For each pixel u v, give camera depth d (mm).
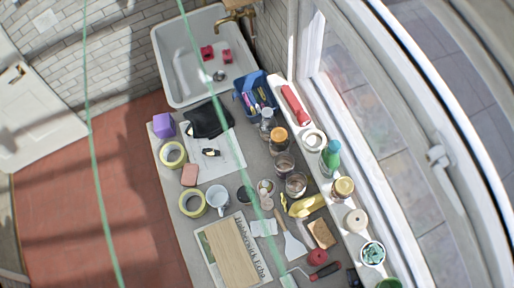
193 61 1913
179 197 1243
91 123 2493
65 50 1802
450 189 467
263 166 1273
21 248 2055
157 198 2193
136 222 2128
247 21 1567
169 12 1945
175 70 1895
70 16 1601
